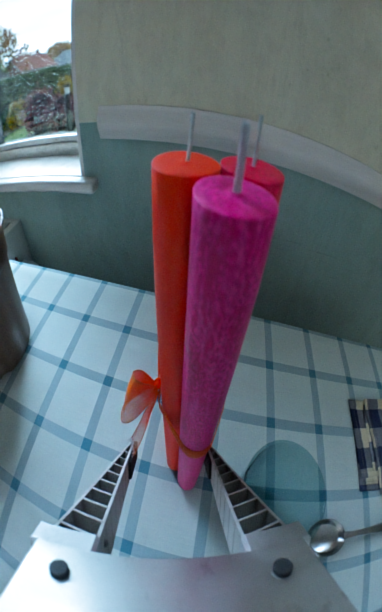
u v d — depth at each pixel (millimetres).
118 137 426
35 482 199
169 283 76
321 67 279
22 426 233
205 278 55
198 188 50
